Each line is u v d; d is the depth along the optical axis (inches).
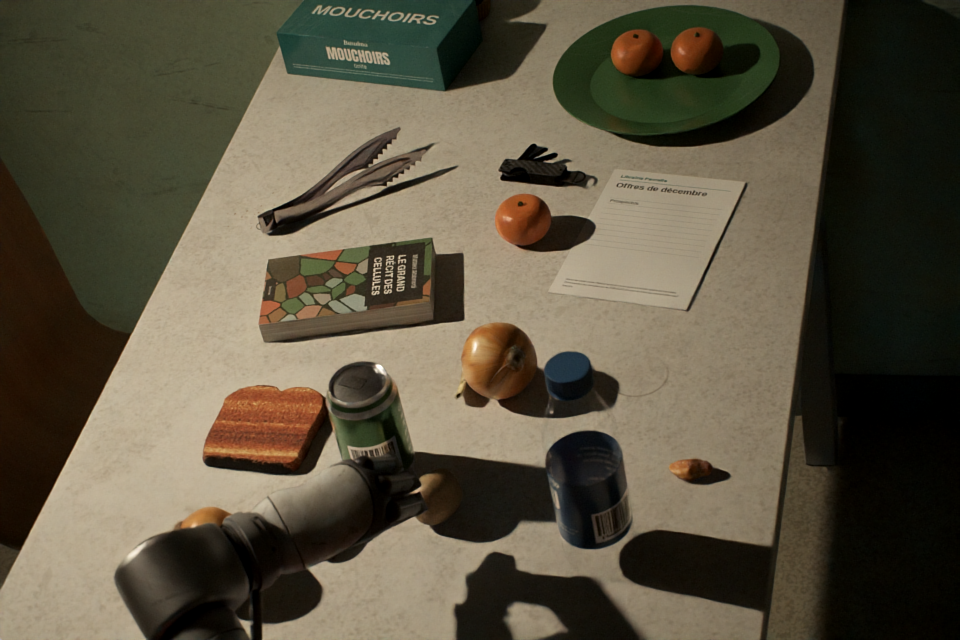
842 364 106.24
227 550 59.33
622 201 78.68
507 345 69.29
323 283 76.66
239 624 58.47
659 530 64.50
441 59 86.58
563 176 80.23
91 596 66.92
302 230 81.27
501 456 68.59
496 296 75.56
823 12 86.92
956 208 97.52
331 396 65.87
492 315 74.71
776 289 72.87
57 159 109.07
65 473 72.11
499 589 63.76
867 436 107.06
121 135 106.78
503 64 88.40
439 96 87.30
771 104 82.16
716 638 60.54
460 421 70.39
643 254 75.79
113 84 104.44
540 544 64.98
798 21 86.72
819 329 99.28
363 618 63.86
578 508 61.39
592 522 61.73
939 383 105.25
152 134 106.22
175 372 75.53
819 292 97.63
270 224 81.16
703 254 75.12
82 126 106.98
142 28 101.43
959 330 102.78
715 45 83.39
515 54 88.87
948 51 91.55
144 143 106.80
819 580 99.75
